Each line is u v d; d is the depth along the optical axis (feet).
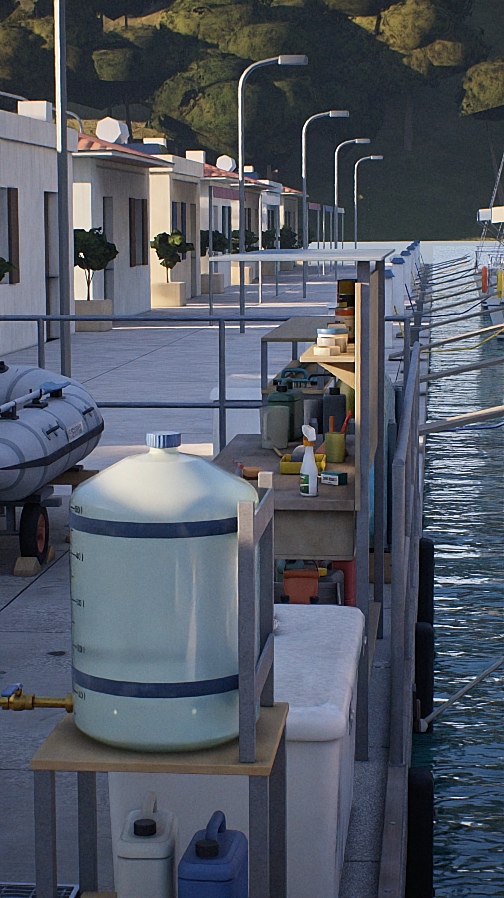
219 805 13.853
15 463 27.798
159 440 11.544
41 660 23.591
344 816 15.542
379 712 21.009
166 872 11.878
